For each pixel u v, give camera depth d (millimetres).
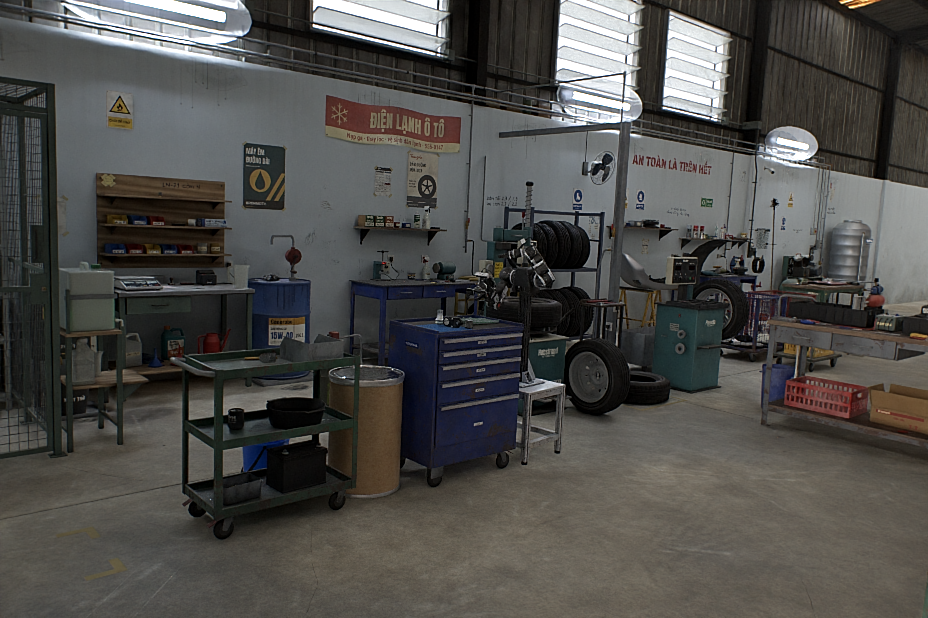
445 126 8297
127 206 6181
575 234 8932
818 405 5728
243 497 3571
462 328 4296
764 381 6476
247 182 6853
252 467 4001
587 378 6183
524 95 8994
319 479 3843
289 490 3721
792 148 13293
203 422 3679
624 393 5862
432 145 8200
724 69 12162
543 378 5964
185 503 3624
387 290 7323
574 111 9663
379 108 7696
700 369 7070
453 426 4219
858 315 5590
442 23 8347
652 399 6430
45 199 4260
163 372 5945
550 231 8719
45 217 4271
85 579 3013
